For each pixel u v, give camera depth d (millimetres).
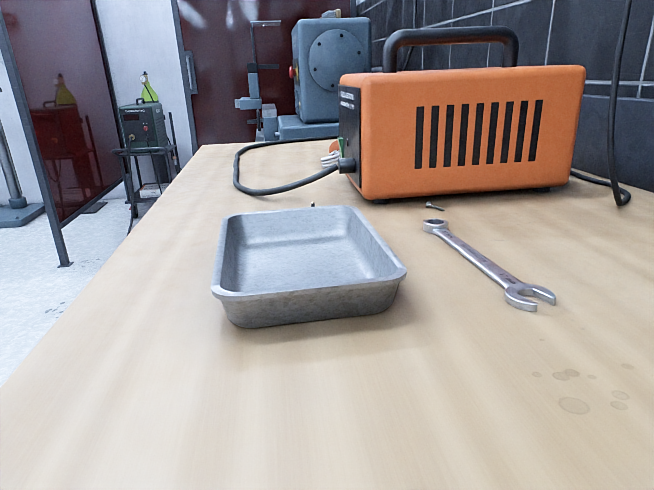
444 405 263
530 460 226
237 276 424
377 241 414
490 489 211
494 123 616
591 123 761
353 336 333
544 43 903
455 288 399
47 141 2788
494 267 423
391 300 359
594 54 772
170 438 247
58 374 305
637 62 687
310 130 1616
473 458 228
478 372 290
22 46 2609
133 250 514
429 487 213
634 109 672
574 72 607
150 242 536
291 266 446
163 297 403
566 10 833
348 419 255
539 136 631
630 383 277
